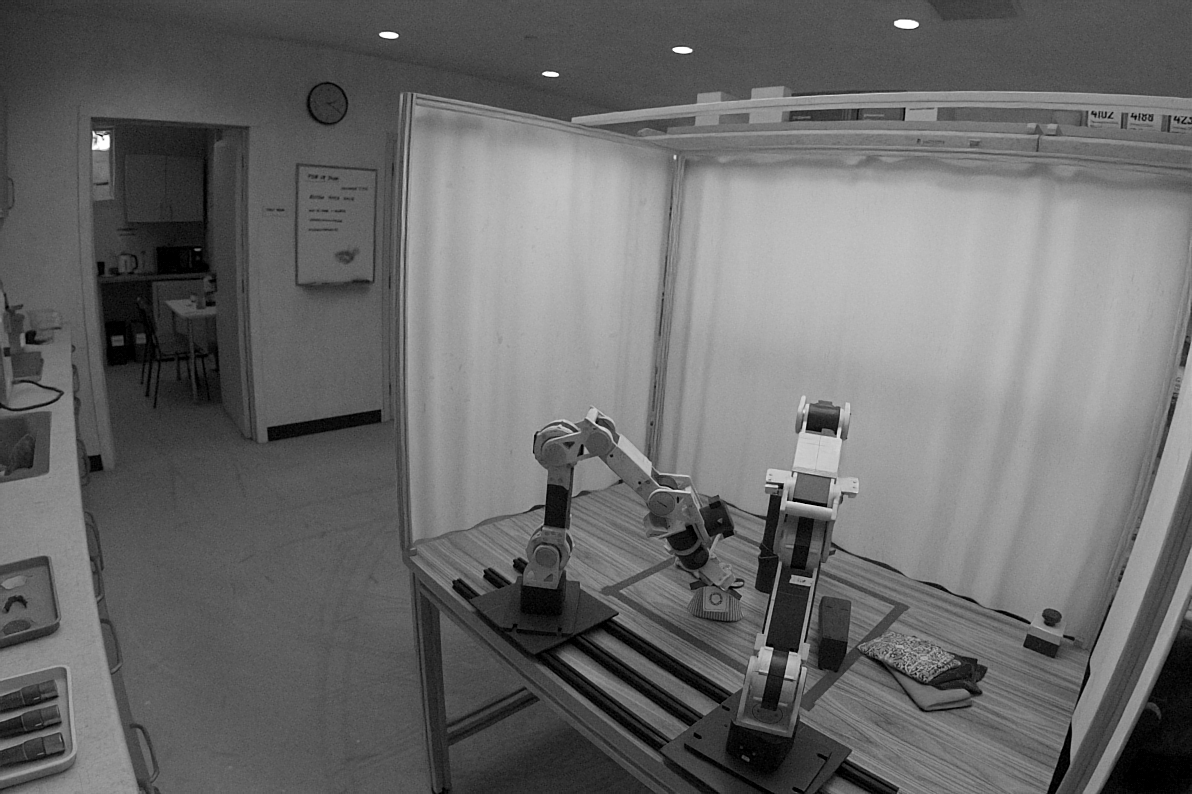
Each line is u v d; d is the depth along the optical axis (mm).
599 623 1126
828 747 825
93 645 690
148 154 5658
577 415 1677
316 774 1521
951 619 1218
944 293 1279
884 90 1849
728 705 911
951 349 1280
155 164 5503
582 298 1597
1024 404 1187
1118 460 1057
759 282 1619
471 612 1161
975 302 1230
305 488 3338
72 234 2830
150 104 2966
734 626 1181
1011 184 1146
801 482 876
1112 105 687
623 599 1251
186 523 2767
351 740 1669
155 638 1930
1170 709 1018
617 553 1439
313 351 4083
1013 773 794
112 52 2734
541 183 1428
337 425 4324
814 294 1498
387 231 4273
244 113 3375
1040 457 1168
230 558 2534
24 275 2684
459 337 1366
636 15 2962
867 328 1422
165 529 2677
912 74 3372
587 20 3087
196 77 3110
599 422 1061
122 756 537
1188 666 984
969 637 1152
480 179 1312
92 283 2960
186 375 5378
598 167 1544
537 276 1483
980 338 1237
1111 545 1081
